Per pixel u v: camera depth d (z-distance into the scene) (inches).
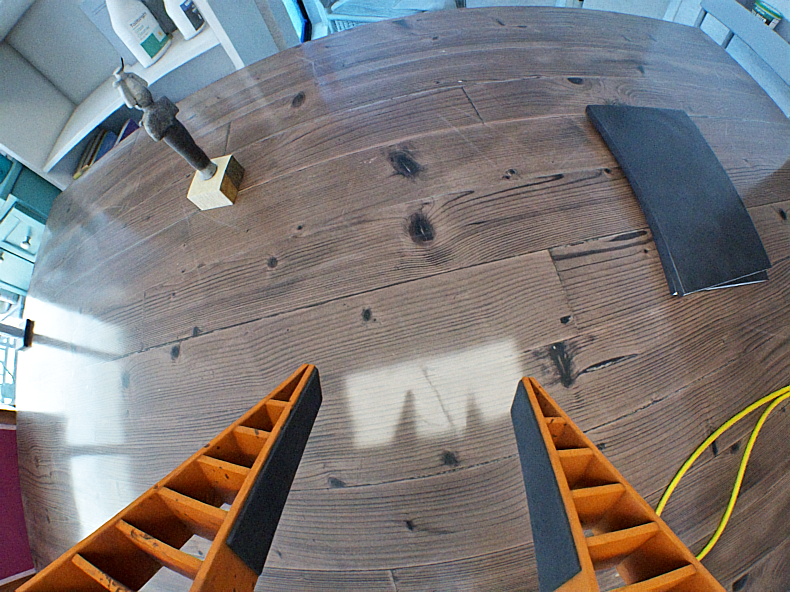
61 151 17.86
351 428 9.34
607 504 2.20
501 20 14.56
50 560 8.79
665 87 11.48
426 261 10.49
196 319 11.33
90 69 18.64
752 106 10.34
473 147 11.57
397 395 9.43
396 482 8.67
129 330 11.91
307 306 10.69
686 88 11.32
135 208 14.41
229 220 12.45
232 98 15.67
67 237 15.97
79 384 11.76
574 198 10.34
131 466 9.98
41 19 10.59
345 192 11.79
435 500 8.35
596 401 8.37
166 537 2.01
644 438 7.69
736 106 10.51
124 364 11.45
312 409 3.83
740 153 9.64
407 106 12.78
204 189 11.72
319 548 8.29
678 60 12.13
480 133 11.74
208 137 14.78
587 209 10.14
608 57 12.57
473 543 7.74
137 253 13.21
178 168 14.51
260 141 13.66
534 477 2.80
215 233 12.39
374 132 12.54
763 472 5.88
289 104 14.23
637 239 9.52
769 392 6.72
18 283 26.85
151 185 14.68
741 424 6.79
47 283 15.16
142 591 8.06
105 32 14.65
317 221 11.61
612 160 10.56
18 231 19.28
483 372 9.23
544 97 11.98
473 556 7.60
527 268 9.90
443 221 10.81
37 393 12.45
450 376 9.35
